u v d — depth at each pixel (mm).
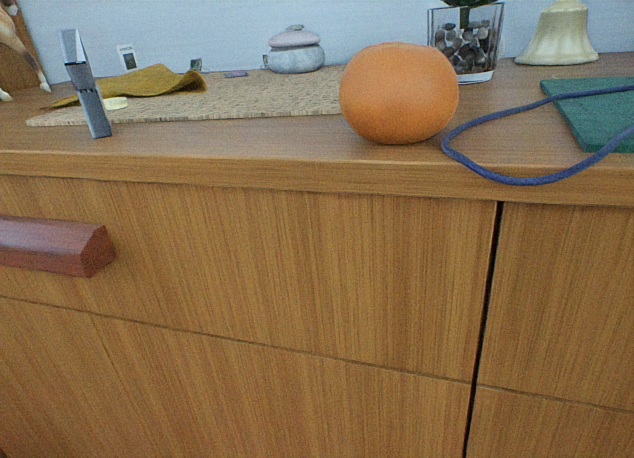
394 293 258
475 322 250
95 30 728
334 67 547
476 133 238
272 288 290
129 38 715
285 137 265
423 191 211
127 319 370
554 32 435
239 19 640
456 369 274
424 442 321
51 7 733
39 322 418
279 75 518
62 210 319
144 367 397
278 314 301
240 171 240
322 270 267
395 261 246
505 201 208
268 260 278
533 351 247
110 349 400
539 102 274
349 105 218
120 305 358
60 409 509
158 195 280
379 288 260
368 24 587
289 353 319
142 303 347
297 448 383
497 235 227
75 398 480
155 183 276
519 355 252
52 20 746
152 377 401
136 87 454
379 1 568
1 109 474
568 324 231
